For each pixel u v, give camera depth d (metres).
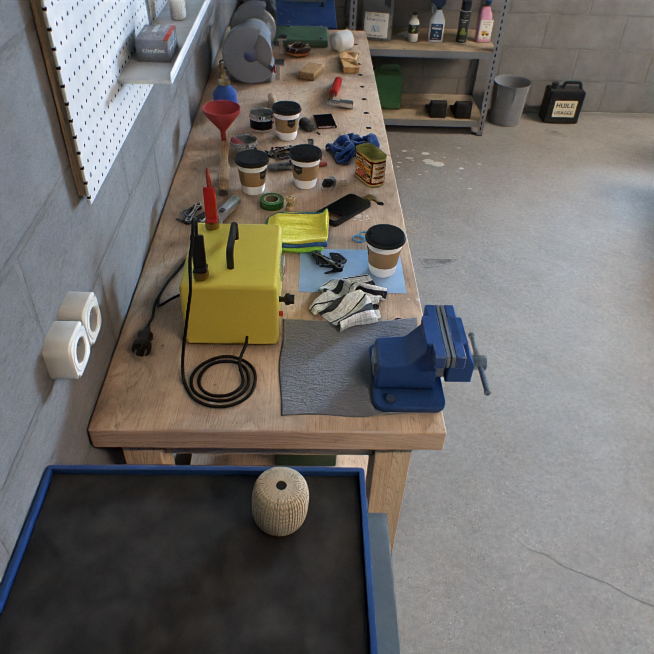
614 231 3.294
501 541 1.927
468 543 1.918
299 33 2.682
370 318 1.311
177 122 1.809
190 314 1.194
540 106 4.463
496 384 2.429
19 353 0.829
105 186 1.172
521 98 4.120
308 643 0.752
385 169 1.841
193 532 0.857
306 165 1.680
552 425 2.282
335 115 2.122
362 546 0.852
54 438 0.951
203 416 1.115
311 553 0.840
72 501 0.887
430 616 1.747
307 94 2.253
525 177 3.713
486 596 1.795
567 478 2.110
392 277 1.443
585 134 4.200
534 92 4.397
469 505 2.019
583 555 1.901
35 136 0.868
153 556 0.829
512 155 3.927
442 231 3.239
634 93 4.411
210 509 0.885
